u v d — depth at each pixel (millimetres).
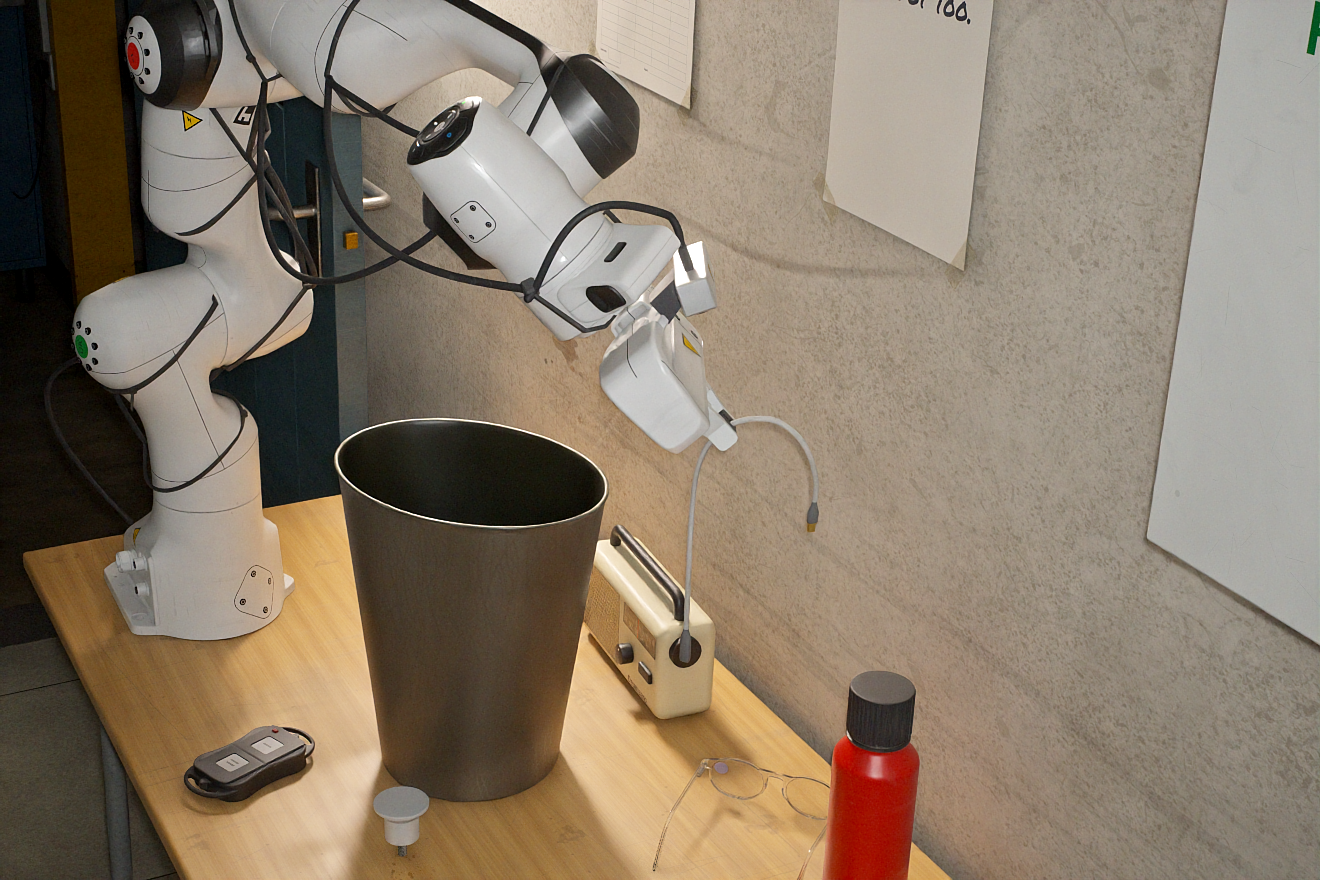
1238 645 1379
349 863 1712
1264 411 1108
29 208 4880
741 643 2040
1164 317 1391
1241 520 1139
